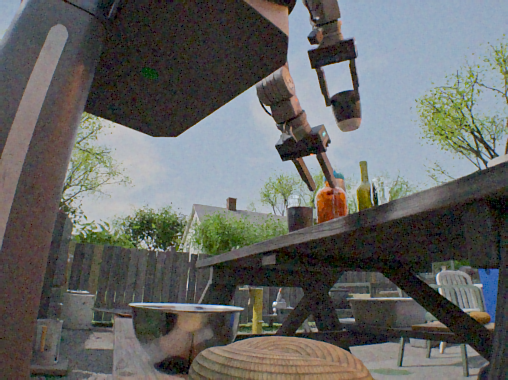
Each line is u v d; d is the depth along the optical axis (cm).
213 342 57.3
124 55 47.1
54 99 27.7
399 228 54.9
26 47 26.7
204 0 37.5
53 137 27.1
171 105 60.3
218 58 47.6
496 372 27.1
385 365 233.6
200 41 44.3
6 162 23.8
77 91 30.0
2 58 25.6
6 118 24.5
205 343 56.4
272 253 89.8
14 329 21.6
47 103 27.2
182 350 55.3
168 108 61.3
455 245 73.2
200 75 51.6
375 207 53.6
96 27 32.8
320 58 71.4
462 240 66.4
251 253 101.2
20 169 24.5
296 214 88.5
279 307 378.3
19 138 24.9
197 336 55.7
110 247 474.2
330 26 66.0
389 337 398.9
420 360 245.0
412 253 87.6
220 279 144.2
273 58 47.2
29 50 26.9
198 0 37.5
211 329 57.0
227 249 856.7
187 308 78.3
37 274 24.4
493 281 148.4
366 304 157.8
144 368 57.7
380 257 97.6
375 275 668.9
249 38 43.5
